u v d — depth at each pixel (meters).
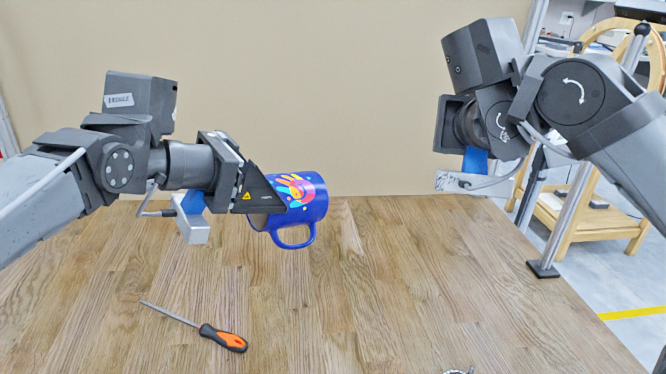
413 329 0.808
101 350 0.716
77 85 0.971
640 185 0.307
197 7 0.926
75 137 0.335
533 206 1.661
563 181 3.309
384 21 1.003
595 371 0.745
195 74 1.000
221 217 1.104
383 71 1.068
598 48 3.958
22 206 0.288
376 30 1.012
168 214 0.505
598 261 2.394
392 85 1.091
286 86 1.050
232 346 0.724
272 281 0.902
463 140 0.480
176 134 1.070
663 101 0.324
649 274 2.315
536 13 1.018
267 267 0.941
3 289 0.822
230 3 0.932
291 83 1.048
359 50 1.031
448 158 1.235
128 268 0.905
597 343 0.804
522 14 1.044
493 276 0.965
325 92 1.073
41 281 0.850
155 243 0.988
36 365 0.680
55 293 0.824
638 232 2.375
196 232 0.478
